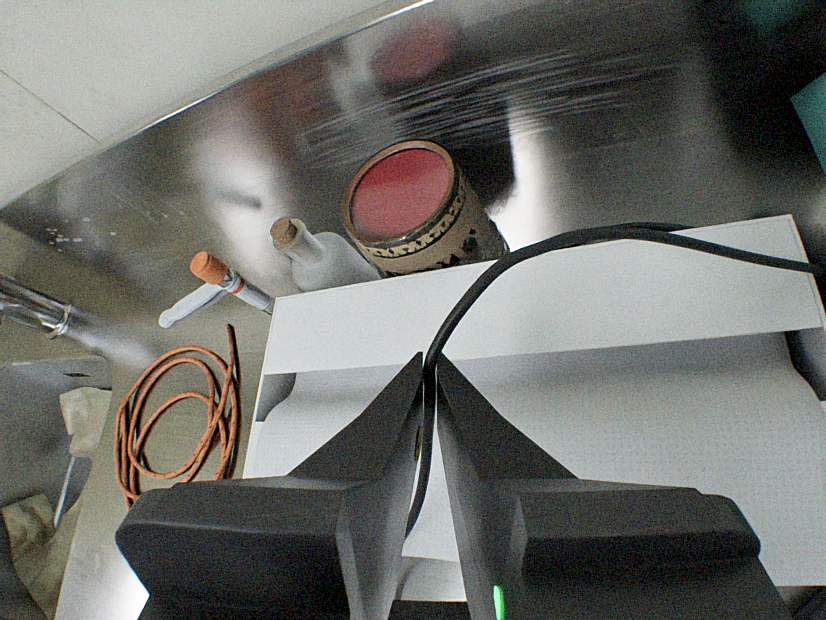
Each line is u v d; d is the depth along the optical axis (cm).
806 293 13.8
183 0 20.7
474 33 19.8
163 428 34.9
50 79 25.7
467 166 28.4
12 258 48.5
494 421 8.7
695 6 16.8
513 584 5.1
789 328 13.8
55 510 62.4
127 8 21.1
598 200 25.7
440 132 25.9
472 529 7.8
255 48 23.3
